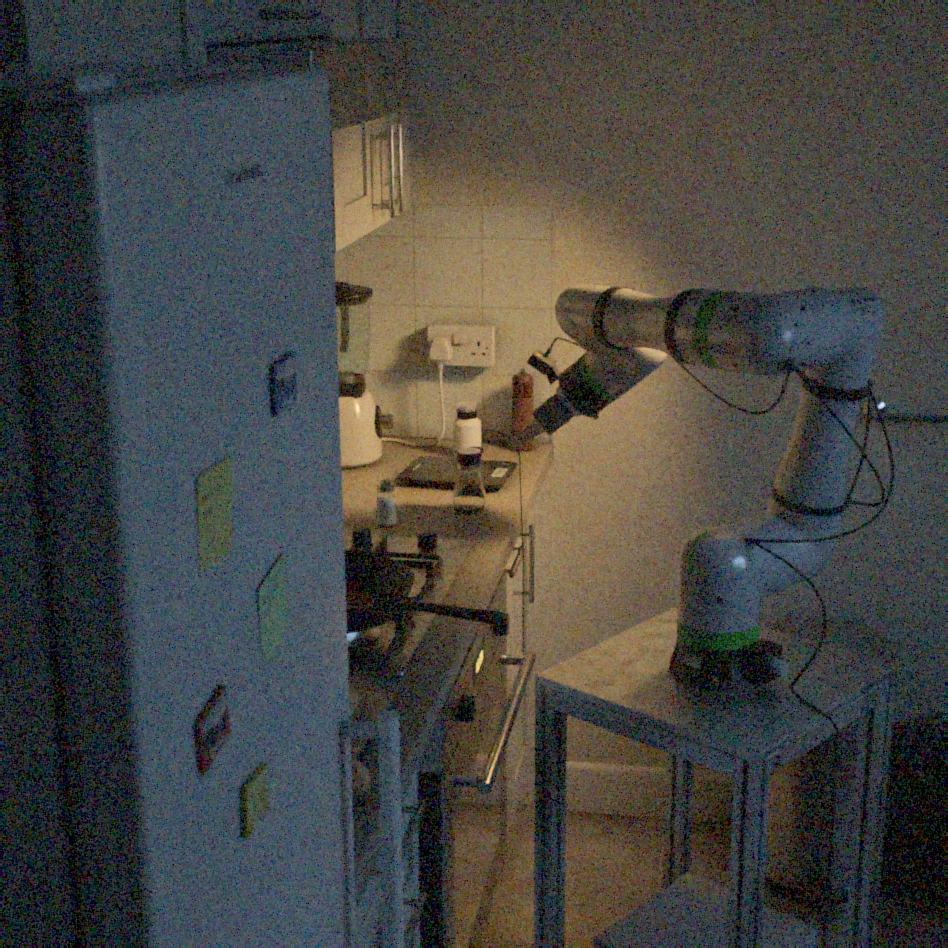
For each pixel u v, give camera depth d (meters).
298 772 1.447
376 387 3.449
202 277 1.132
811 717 2.428
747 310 2.333
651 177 3.220
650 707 2.465
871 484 3.327
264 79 1.271
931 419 3.189
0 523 1.027
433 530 2.857
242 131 1.207
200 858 1.186
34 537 1.028
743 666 2.526
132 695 1.050
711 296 2.417
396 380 3.436
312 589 1.466
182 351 1.098
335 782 1.586
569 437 3.413
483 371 3.395
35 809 1.088
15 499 1.020
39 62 1.466
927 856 3.462
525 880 3.373
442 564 2.666
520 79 3.208
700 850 3.489
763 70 3.121
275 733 1.367
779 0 3.078
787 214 3.194
